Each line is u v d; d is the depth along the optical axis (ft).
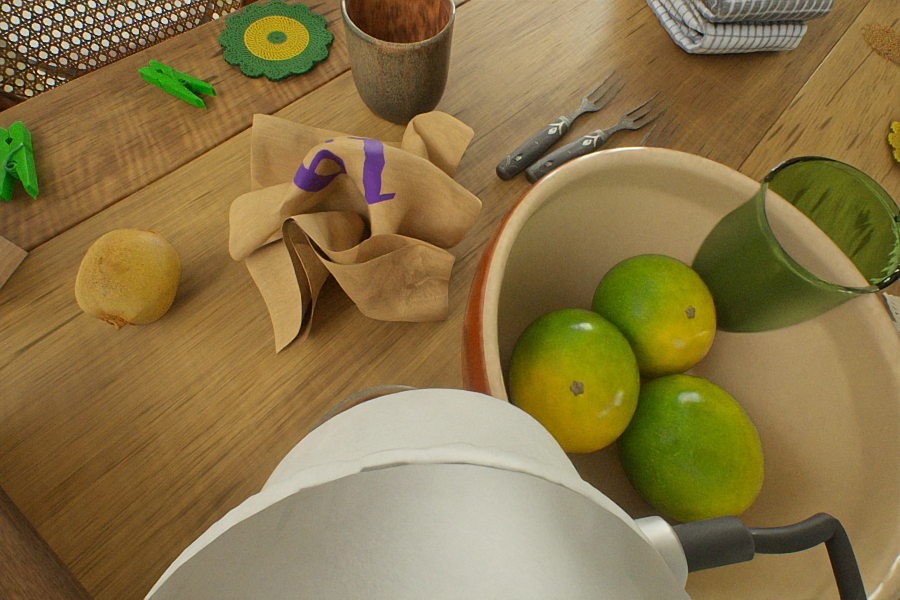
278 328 0.828
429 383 0.874
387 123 1.150
